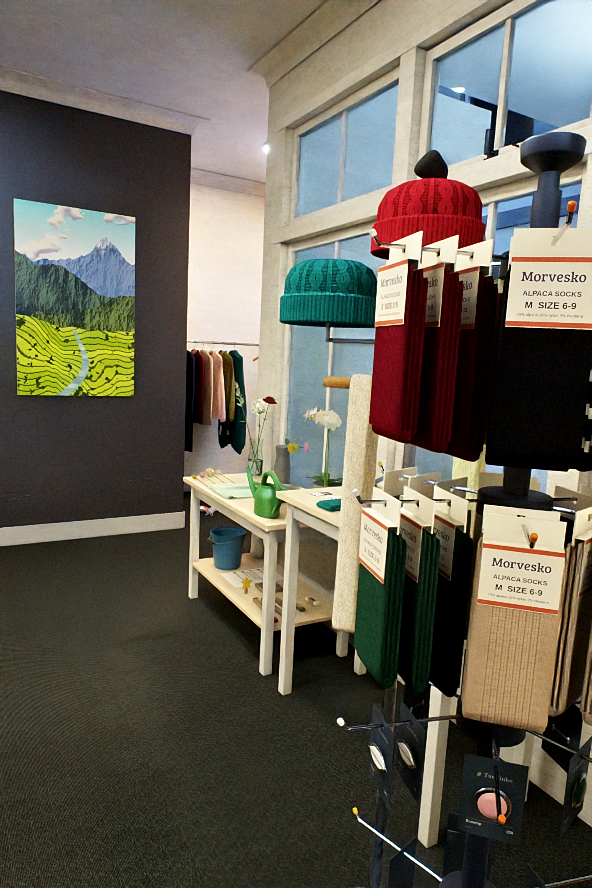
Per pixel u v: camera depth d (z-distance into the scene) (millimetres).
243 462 6372
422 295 644
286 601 2471
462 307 687
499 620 643
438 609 738
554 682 700
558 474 1934
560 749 842
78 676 2595
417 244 639
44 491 4289
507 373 607
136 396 4505
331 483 2773
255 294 6137
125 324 4351
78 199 4099
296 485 3329
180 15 3020
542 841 1819
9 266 3959
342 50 2903
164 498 4740
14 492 4192
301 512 2353
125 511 4602
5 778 1968
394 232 1144
